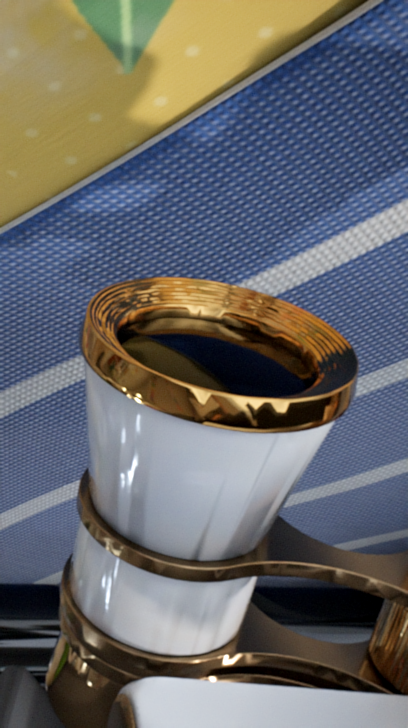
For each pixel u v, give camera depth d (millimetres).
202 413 90
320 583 312
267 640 113
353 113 126
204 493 96
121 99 125
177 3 112
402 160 135
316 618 292
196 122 127
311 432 94
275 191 140
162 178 136
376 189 140
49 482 234
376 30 113
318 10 113
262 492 97
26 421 203
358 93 123
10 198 142
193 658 108
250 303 112
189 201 141
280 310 111
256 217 145
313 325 108
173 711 85
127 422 96
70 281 159
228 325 112
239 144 131
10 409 199
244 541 102
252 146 131
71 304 165
